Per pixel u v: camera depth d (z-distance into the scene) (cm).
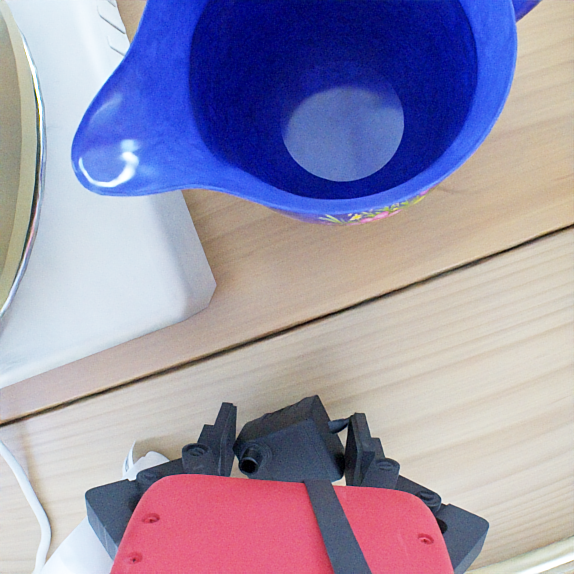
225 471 20.0
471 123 12.0
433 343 23.5
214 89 18.2
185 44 13.0
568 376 22.7
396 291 24.1
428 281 23.4
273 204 11.3
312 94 22.3
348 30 20.3
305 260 23.9
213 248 24.5
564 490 23.5
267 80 21.4
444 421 23.9
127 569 11.1
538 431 23.3
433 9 16.0
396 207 14.9
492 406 23.5
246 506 14.2
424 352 23.6
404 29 18.7
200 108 16.7
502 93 10.6
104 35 18.8
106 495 16.3
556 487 23.5
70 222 19.0
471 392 23.5
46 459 28.0
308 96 22.4
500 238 22.3
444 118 19.0
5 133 15.0
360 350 24.1
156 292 18.8
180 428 26.1
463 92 17.0
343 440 24.8
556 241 21.9
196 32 14.2
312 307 24.1
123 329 19.5
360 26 19.8
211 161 13.5
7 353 20.4
